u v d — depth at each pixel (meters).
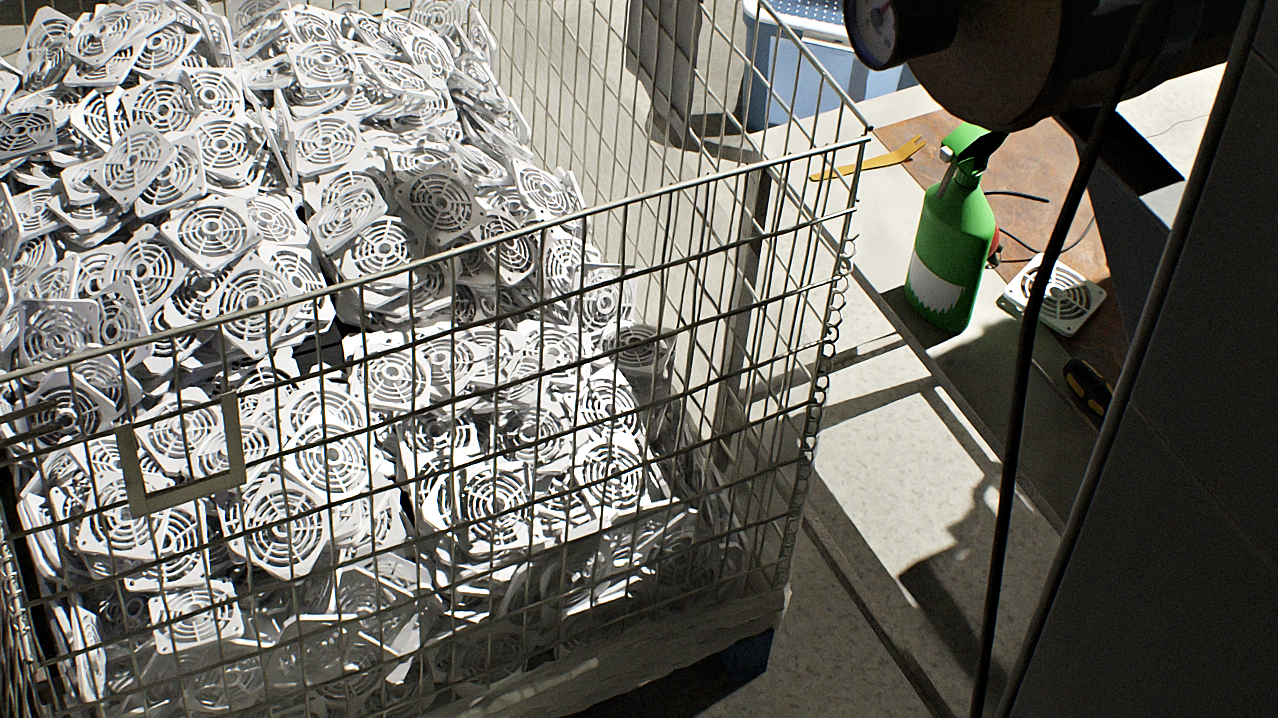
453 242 2.342
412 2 2.876
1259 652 0.776
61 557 1.615
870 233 2.112
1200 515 0.794
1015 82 0.857
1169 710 0.853
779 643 2.427
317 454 2.012
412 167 2.378
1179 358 0.780
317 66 2.484
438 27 2.901
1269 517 0.748
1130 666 0.876
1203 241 0.744
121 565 1.959
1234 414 0.754
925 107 2.309
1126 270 0.944
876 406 2.772
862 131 2.258
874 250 2.090
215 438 2.033
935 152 2.238
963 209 1.893
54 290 2.107
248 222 2.169
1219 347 0.752
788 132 1.965
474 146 2.661
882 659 2.420
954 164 1.836
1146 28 0.716
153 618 1.892
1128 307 0.950
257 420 2.077
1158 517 0.824
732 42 2.038
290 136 2.292
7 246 2.166
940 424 2.755
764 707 2.348
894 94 2.324
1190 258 0.755
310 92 2.481
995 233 2.043
